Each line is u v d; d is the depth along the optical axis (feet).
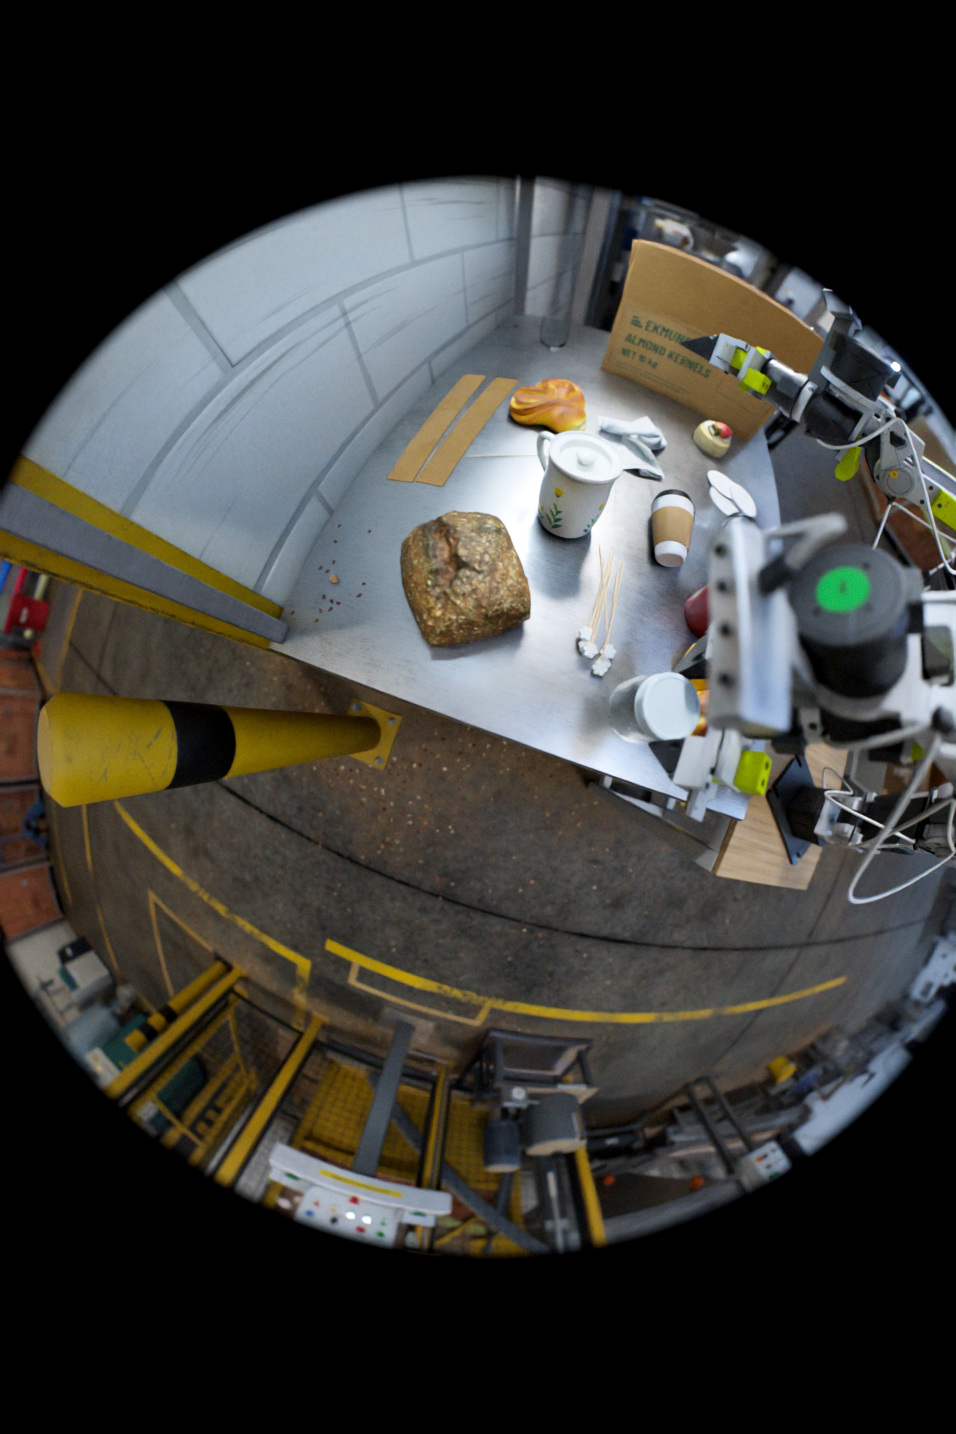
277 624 1.077
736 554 0.283
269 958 3.612
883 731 0.266
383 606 1.164
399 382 1.064
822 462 4.092
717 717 0.308
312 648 1.157
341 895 3.679
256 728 1.500
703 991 3.606
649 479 1.195
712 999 3.593
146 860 3.641
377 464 1.193
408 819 3.727
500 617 0.995
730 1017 3.558
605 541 1.178
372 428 1.144
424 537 0.896
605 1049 3.560
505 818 3.732
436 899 3.688
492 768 3.754
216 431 0.467
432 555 0.889
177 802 3.703
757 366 0.336
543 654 1.159
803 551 0.189
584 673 1.157
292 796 3.728
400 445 1.198
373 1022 3.580
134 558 0.382
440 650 1.158
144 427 0.238
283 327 0.350
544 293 1.385
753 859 1.251
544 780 3.750
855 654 0.212
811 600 0.273
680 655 1.161
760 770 0.535
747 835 1.256
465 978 3.637
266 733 1.581
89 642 3.812
